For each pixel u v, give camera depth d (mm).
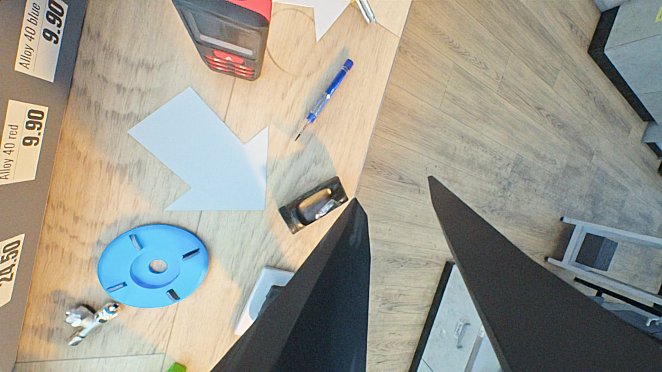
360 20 263
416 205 1200
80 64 181
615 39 1427
